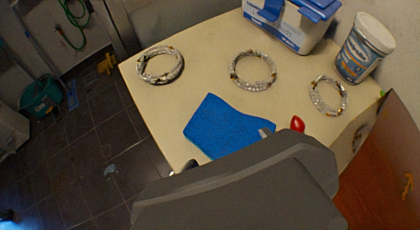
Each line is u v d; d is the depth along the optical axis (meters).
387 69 0.222
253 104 0.244
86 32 1.247
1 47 0.662
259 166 0.065
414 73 0.157
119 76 1.376
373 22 0.178
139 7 0.299
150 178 0.936
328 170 0.060
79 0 0.956
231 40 0.318
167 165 0.980
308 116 0.227
